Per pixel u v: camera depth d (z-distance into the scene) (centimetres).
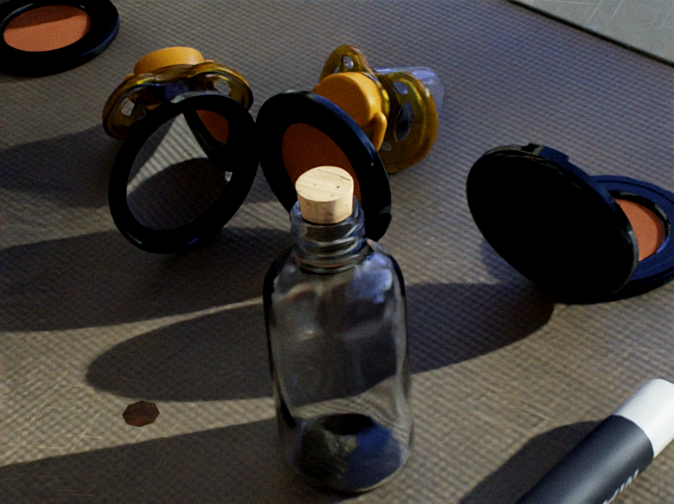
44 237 63.4
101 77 71.2
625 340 55.7
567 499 48.8
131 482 53.5
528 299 57.7
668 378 54.2
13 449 55.2
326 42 71.2
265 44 71.6
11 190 65.9
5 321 60.1
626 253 53.7
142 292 60.4
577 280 56.1
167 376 57.0
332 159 58.5
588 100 65.9
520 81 67.4
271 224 62.4
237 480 53.0
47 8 75.1
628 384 54.2
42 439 55.4
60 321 59.7
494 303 57.8
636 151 63.1
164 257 61.7
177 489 53.0
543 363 55.3
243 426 54.8
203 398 56.0
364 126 62.6
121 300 60.2
